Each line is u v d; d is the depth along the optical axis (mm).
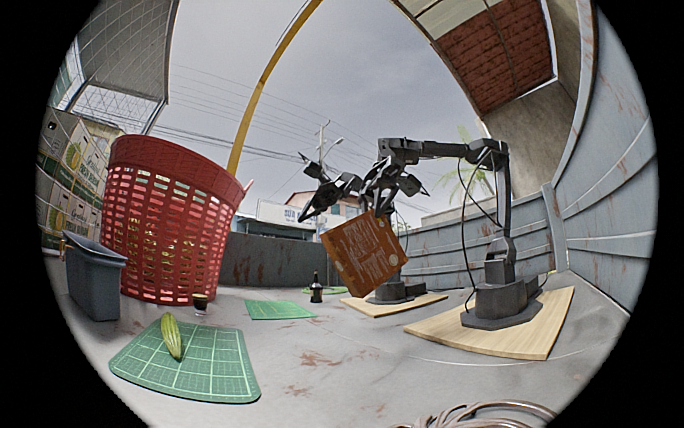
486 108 2946
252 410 84
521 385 59
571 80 1206
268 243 1240
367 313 543
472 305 412
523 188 2300
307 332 382
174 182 408
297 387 151
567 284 238
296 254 1351
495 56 1880
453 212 3299
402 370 191
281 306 632
